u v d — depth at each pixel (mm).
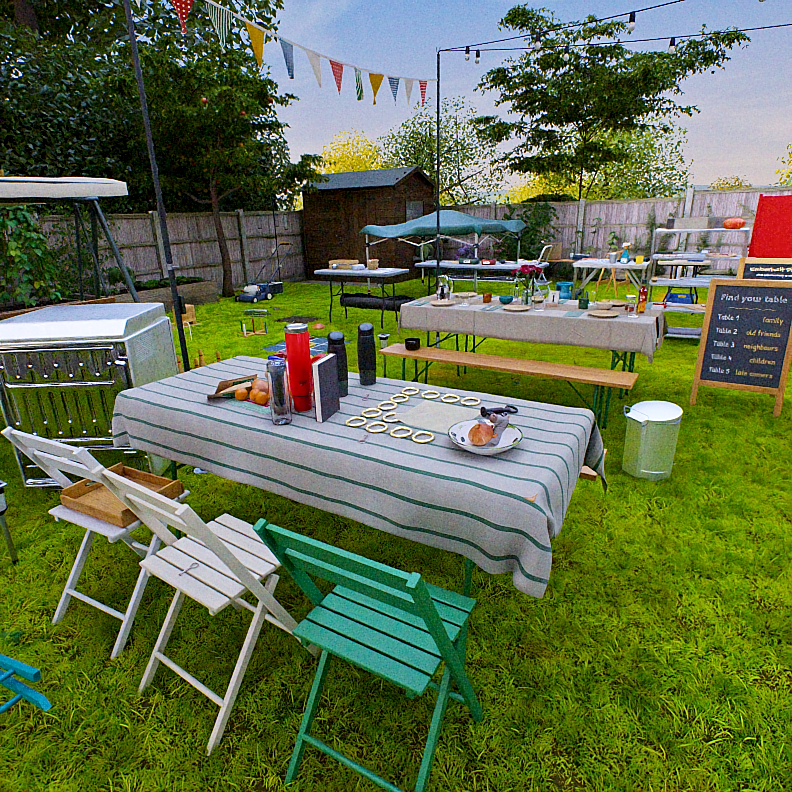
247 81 8857
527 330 3631
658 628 1873
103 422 2852
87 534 2069
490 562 1382
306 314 7896
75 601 2117
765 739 1463
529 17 10833
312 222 11802
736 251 9607
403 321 4141
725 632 1860
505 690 1665
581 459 1724
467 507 1395
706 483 2811
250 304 9062
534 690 1648
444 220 8590
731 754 1429
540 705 1589
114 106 9044
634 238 10068
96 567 2288
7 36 7537
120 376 2768
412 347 3943
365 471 1565
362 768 1332
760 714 1546
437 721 1290
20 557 2388
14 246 6548
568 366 3442
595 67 10387
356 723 1563
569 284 6324
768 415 3672
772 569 2146
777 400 3656
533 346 5748
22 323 2723
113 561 2331
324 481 1677
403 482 1502
